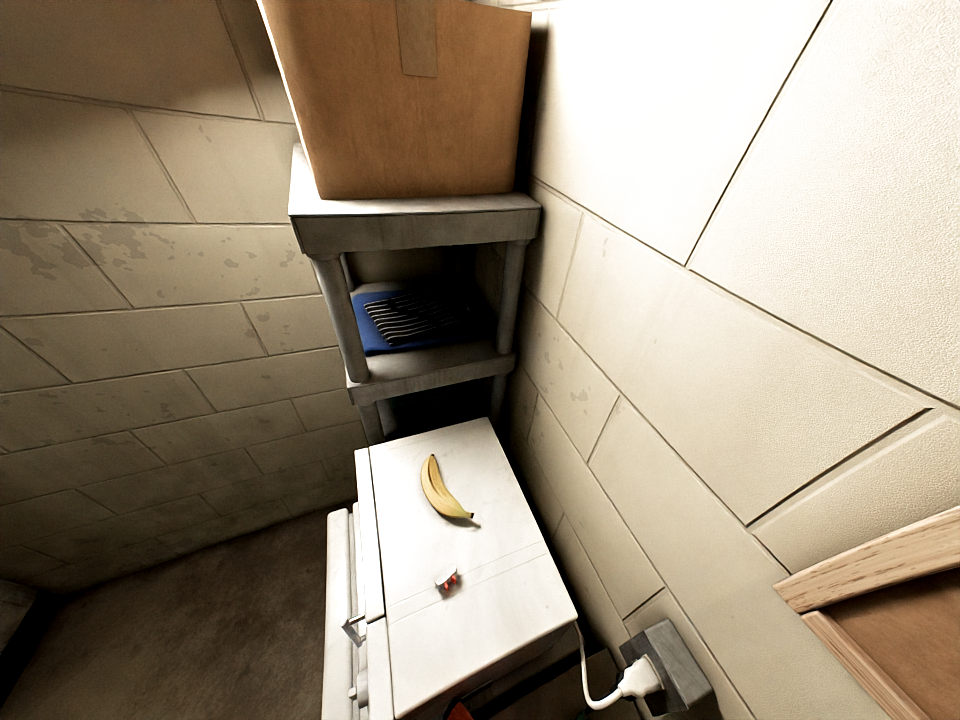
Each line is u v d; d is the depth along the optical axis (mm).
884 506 273
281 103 745
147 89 685
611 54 425
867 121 246
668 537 482
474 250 1026
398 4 444
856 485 283
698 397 390
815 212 273
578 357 600
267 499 1540
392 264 1039
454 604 569
